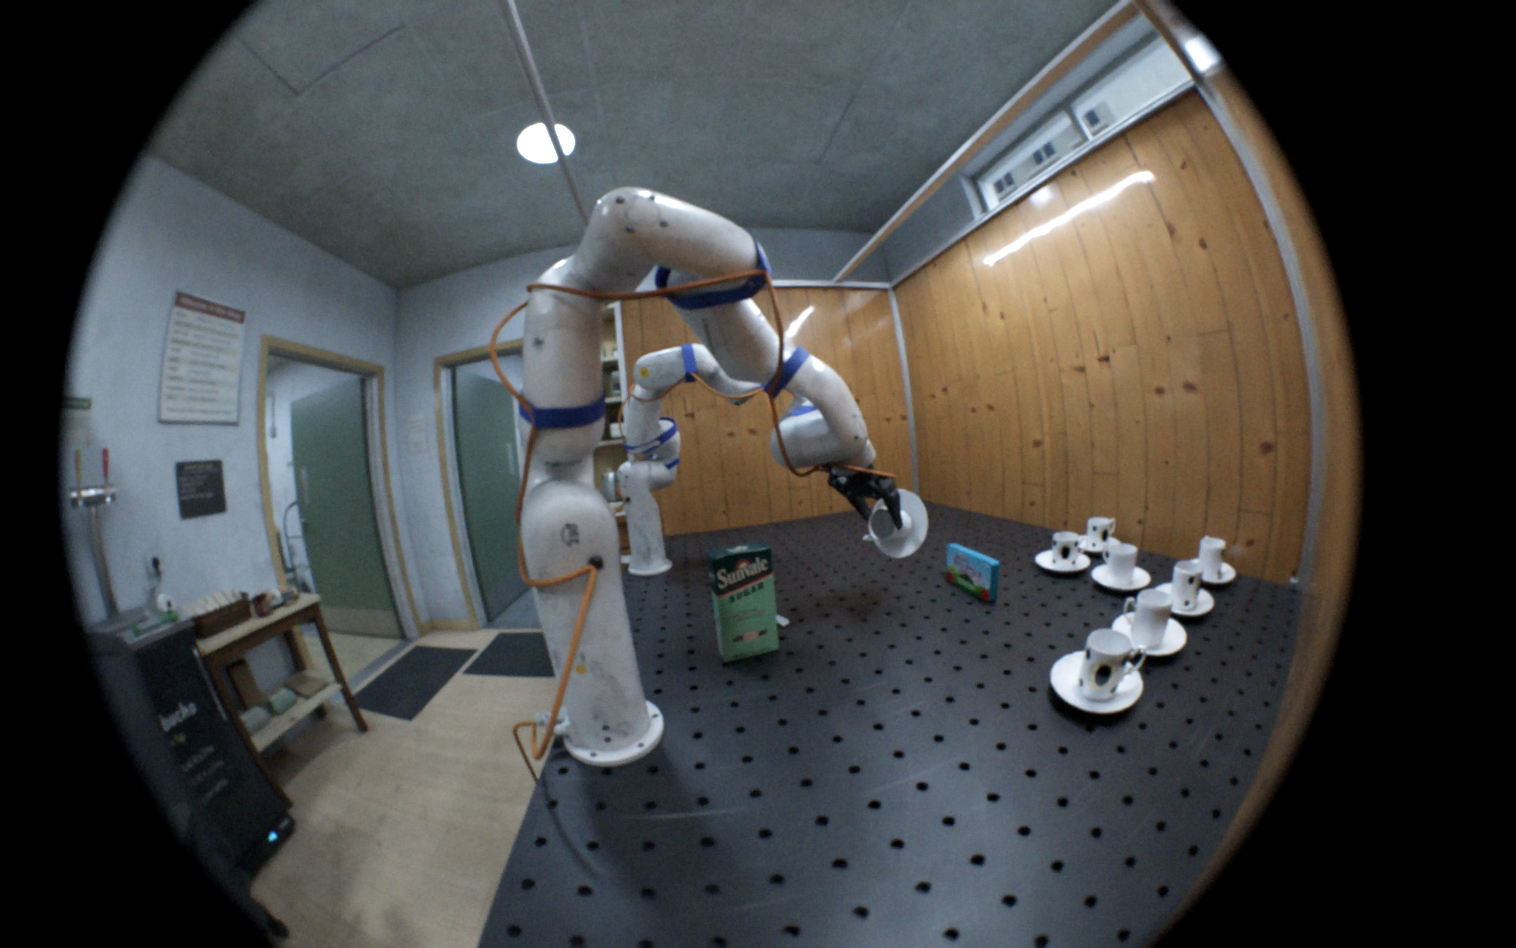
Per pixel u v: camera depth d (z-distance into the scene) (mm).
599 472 2431
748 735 362
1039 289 719
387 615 2094
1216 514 283
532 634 2360
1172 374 378
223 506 751
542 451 331
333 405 1972
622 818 248
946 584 659
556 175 1576
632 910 148
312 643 1749
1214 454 289
